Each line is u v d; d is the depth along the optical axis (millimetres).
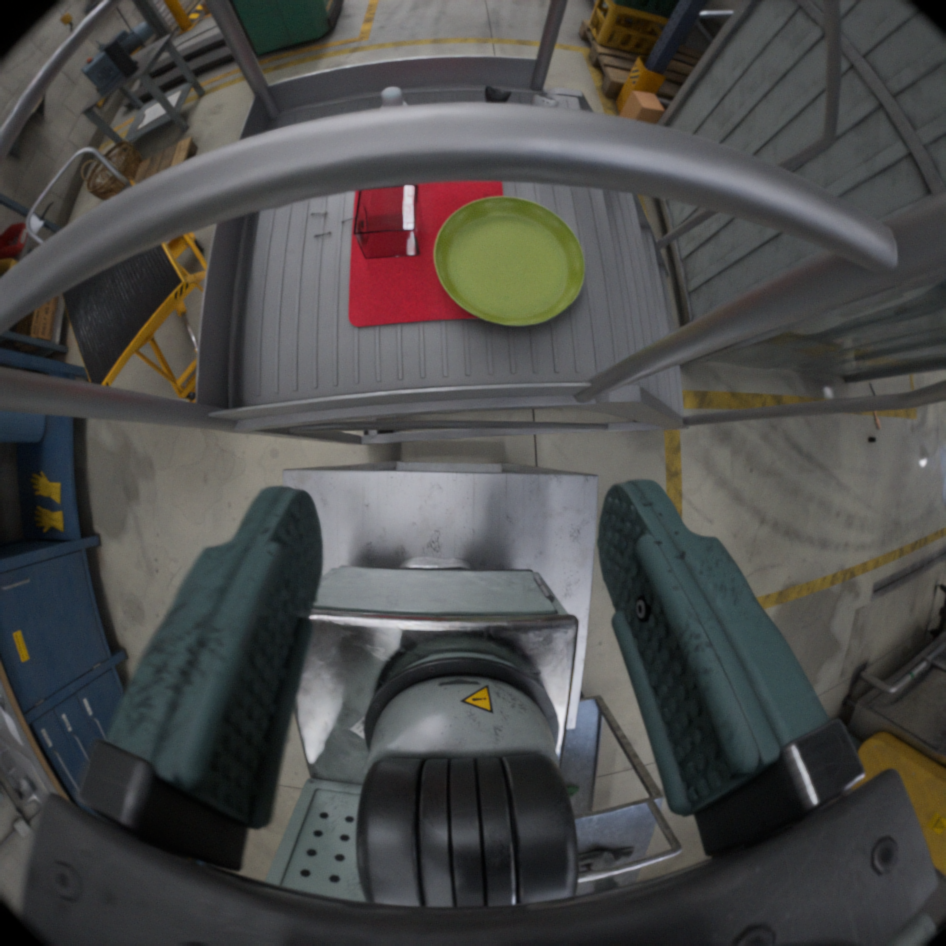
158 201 61
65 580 1124
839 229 76
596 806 1689
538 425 1146
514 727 244
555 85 1451
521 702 264
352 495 538
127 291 797
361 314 511
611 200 770
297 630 78
